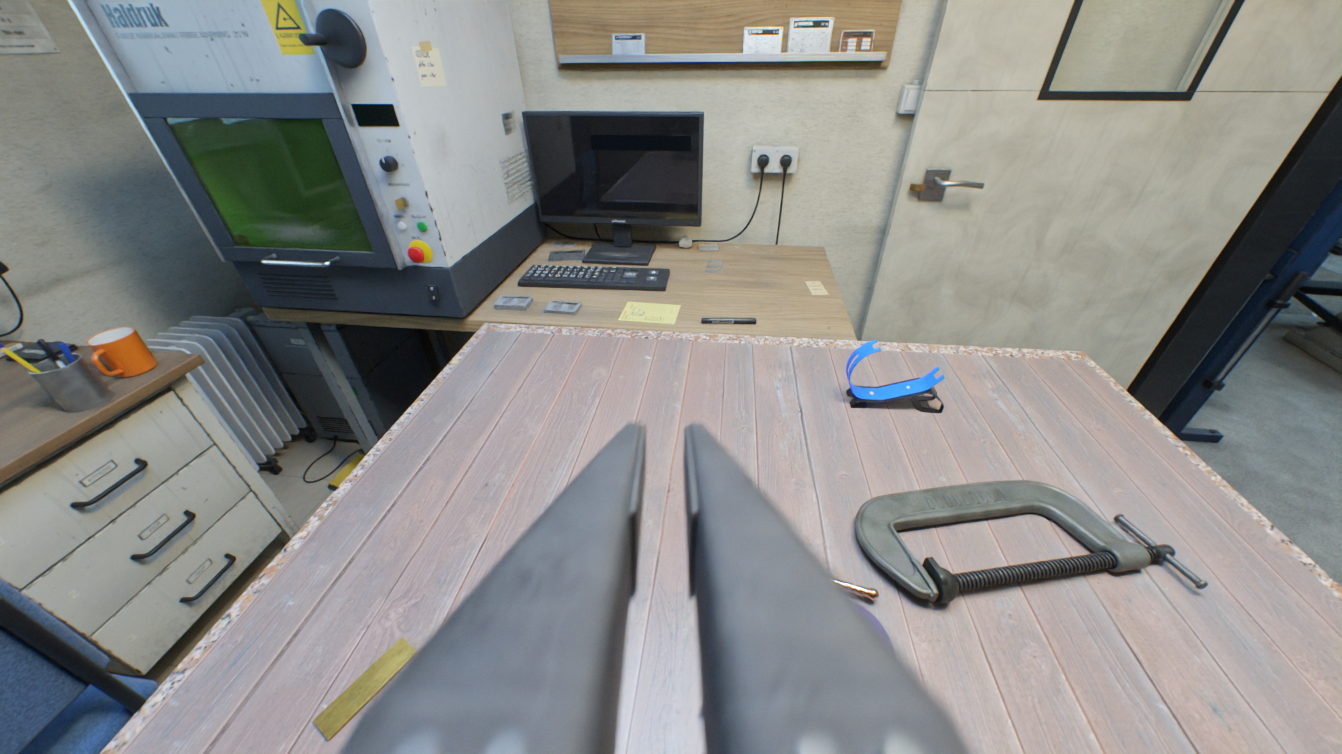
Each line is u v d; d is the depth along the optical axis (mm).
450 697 51
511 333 1124
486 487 737
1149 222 1391
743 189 1636
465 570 621
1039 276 1533
